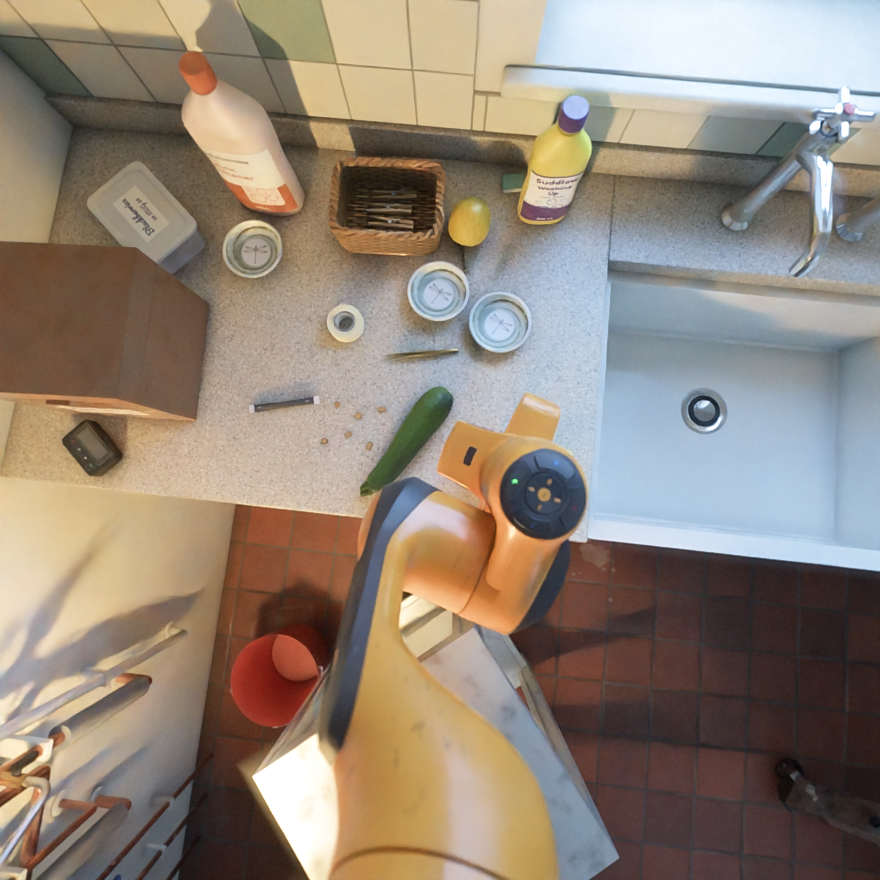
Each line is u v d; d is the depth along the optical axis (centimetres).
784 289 82.9
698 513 99.7
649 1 64.9
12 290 61.1
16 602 83.6
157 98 76.8
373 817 23.0
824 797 140.2
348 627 32.4
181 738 146.0
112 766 114.5
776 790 153.1
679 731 155.6
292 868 153.1
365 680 28.7
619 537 78.7
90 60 70.8
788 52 63.7
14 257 61.6
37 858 83.7
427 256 80.6
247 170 69.8
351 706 27.7
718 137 72.3
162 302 67.5
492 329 78.1
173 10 61.5
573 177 68.7
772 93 63.4
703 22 64.4
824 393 102.0
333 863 23.2
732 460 100.8
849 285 79.7
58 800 97.5
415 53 63.8
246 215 82.0
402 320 79.4
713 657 158.0
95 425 76.5
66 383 59.6
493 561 41.2
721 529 97.2
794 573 160.5
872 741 154.3
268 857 153.5
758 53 63.7
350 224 80.6
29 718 82.1
